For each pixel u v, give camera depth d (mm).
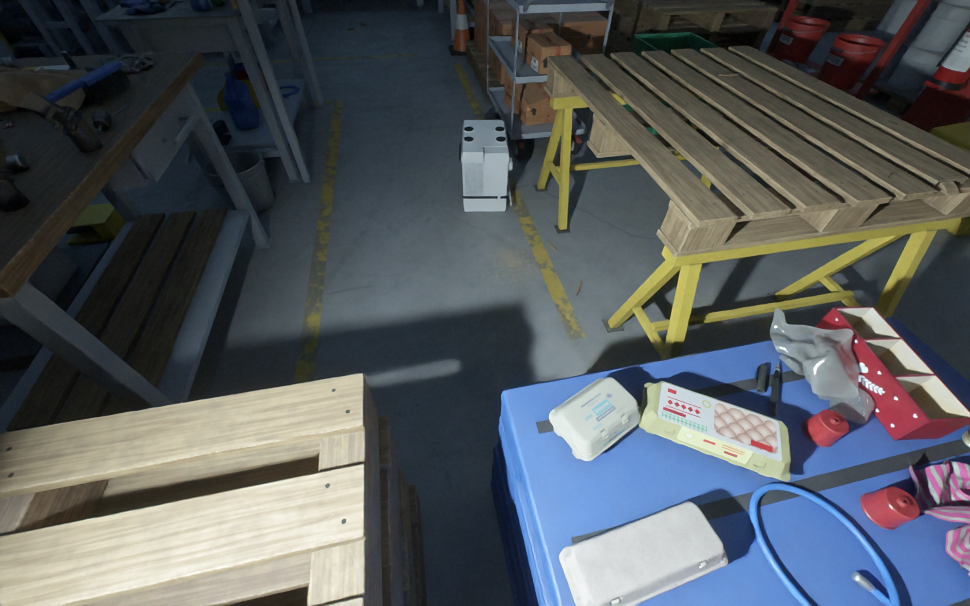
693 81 1552
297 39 4291
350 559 518
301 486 557
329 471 572
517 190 2364
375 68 3725
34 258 726
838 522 666
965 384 849
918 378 771
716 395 822
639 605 587
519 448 745
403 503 940
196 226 1700
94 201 2225
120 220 2035
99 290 1441
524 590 836
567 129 1856
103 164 920
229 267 1575
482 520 1173
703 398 750
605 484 701
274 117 2118
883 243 1352
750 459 688
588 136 2851
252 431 609
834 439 733
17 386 1198
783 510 677
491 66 3345
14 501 558
